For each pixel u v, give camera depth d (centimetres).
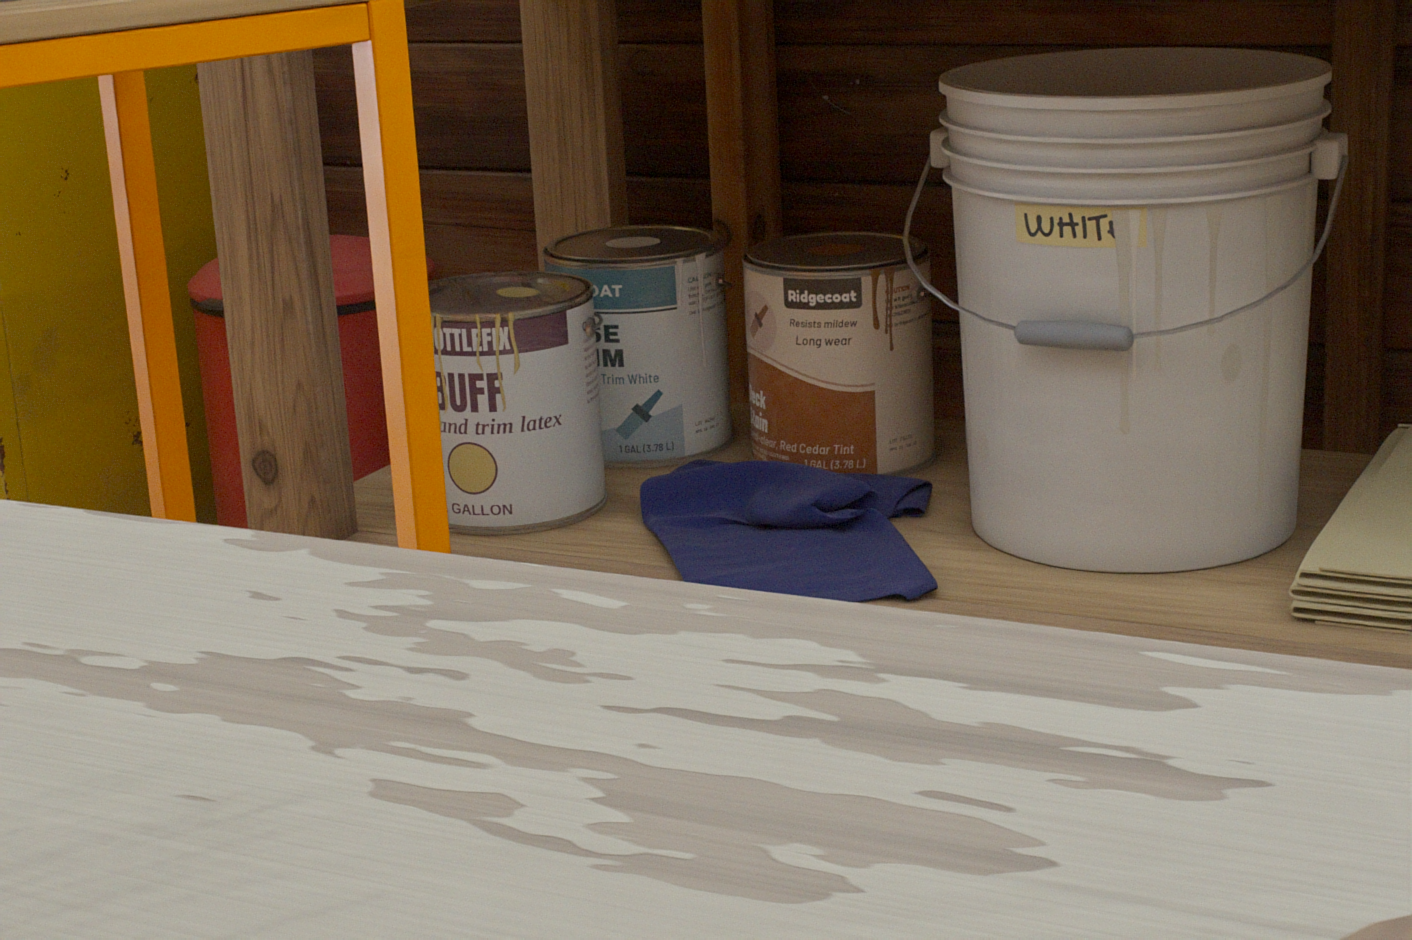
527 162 250.8
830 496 187.4
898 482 196.4
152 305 165.0
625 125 244.0
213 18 126.8
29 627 20.5
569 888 15.1
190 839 16.1
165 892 15.4
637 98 242.5
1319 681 17.8
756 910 14.7
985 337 179.1
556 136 232.8
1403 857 14.9
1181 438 173.5
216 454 234.7
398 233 137.0
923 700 17.9
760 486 194.4
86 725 18.2
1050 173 169.6
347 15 132.2
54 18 120.8
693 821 16.0
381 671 19.0
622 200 234.5
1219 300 170.7
